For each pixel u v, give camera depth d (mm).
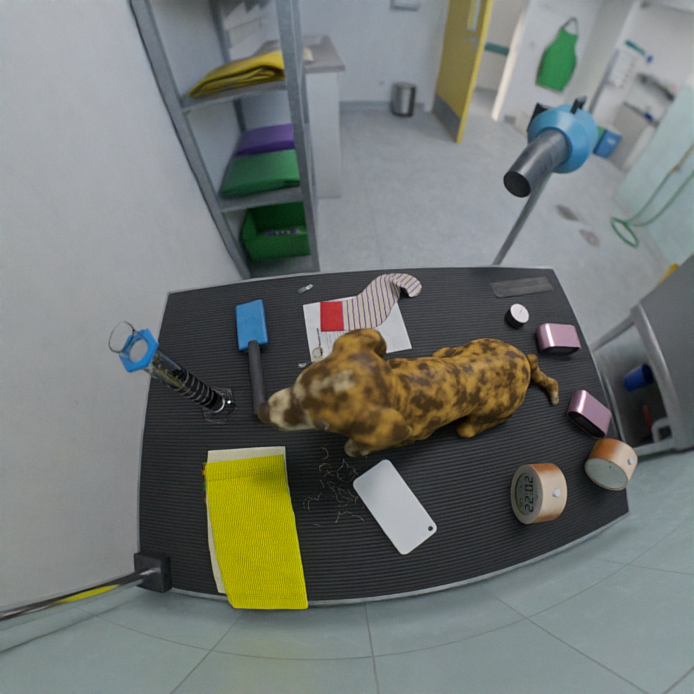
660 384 739
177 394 470
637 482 570
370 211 1808
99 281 439
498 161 2178
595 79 1605
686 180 1095
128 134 460
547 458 400
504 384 373
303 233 1274
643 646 84
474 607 290
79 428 364
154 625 244
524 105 2427
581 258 1645
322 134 1439
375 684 167
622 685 64
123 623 223
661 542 217
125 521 425
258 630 283
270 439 436
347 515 385
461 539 359
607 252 1690
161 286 673
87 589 190
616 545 293
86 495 345
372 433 257
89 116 325
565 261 1626
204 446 431
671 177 1259
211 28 736
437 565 345
